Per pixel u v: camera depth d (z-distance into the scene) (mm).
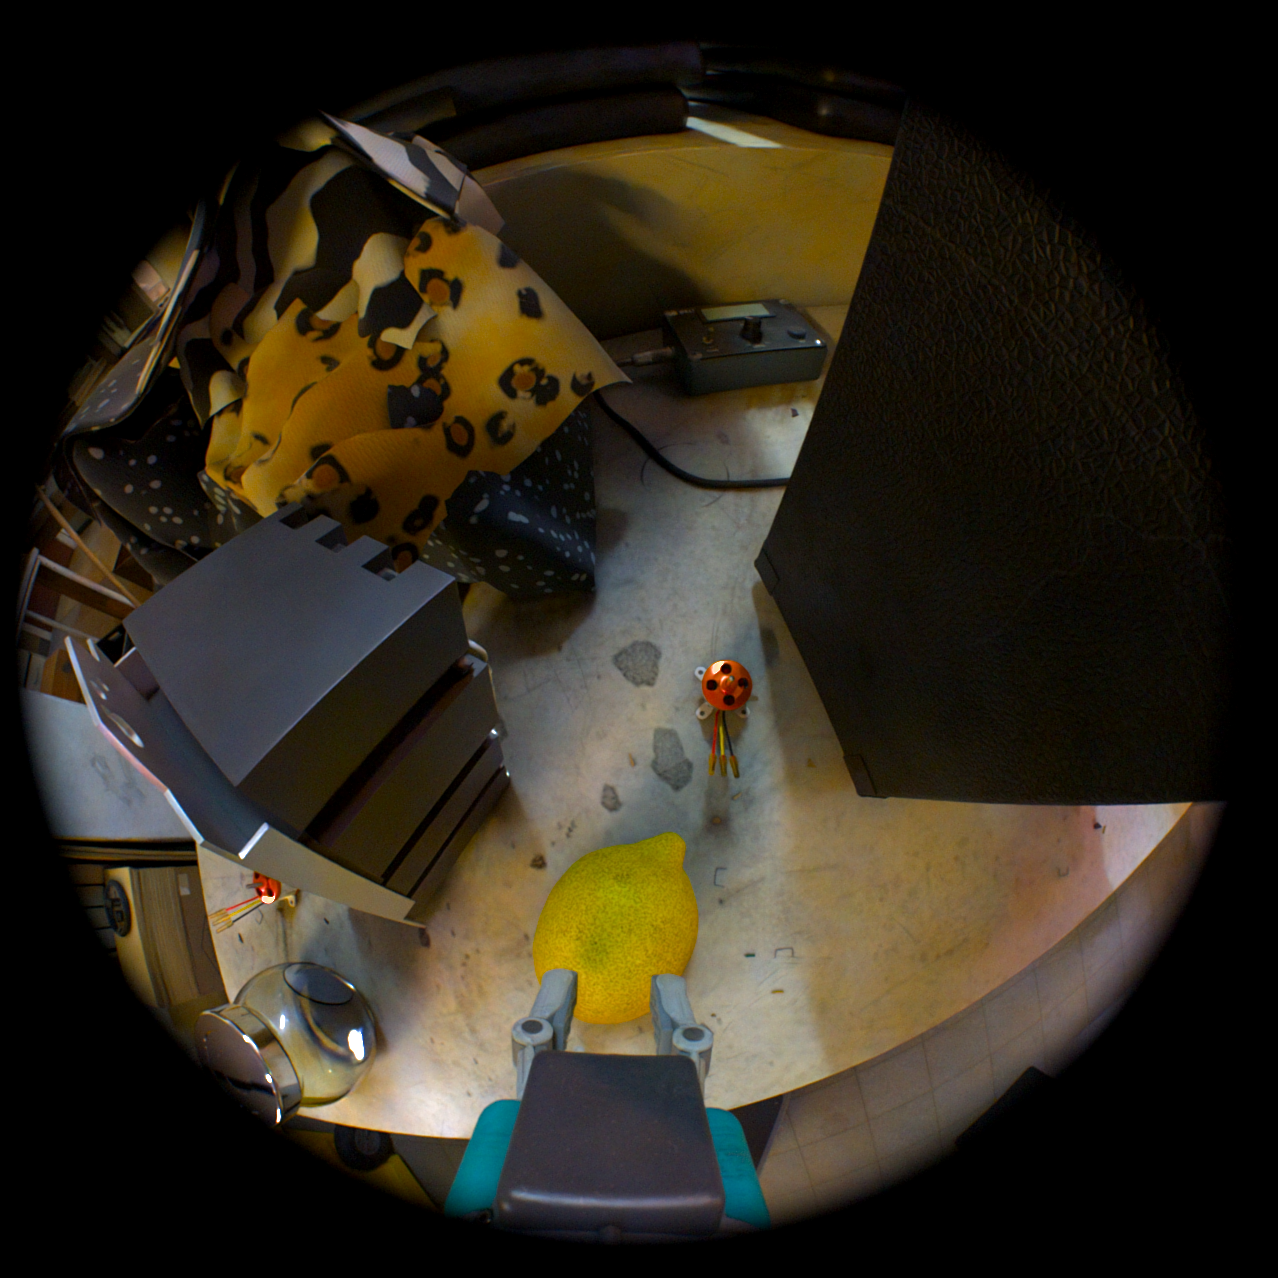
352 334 144
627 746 239
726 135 229
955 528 93
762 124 258
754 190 249
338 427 144
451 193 121
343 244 118
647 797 228
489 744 187
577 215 249
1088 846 182
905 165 51
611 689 251
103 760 582
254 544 113
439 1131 156
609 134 225
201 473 154
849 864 205
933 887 194
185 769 80
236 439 162
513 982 196
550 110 196
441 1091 168
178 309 89
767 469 295
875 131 226
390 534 174
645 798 228
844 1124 612
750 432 308
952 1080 608
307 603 100
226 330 126
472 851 224
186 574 98
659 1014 108
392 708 109
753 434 307
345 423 145
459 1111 163
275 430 144
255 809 86
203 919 688
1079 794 69
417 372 158
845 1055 164
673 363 329
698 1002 186
